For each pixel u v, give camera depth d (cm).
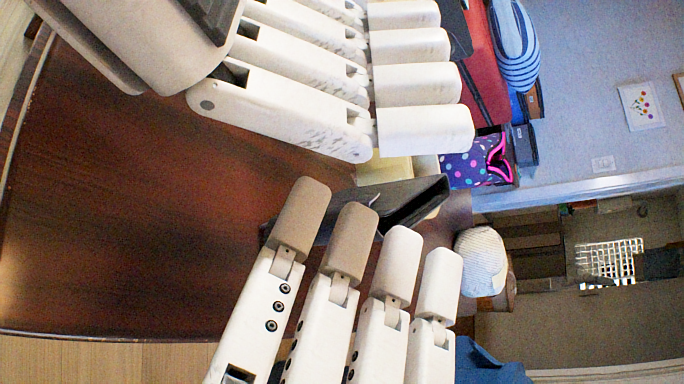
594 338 266.3
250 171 21.5
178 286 16.2
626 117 158.0
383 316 11.7
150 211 15.5
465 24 48.8
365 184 31.9
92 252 12.9
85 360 61.8
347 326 10.9
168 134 16.9
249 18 11.4
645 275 431.0
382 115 11.1
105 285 13.1
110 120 14.3
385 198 20.8
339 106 10.9
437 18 13.7
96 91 13.7
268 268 10.9
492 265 52.1
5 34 53.7
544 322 293.4
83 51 7.2
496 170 51.2
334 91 11.7
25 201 10.8
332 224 18.3
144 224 15.2
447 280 13.6
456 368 84.4
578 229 564.5
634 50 162.9
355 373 10.5
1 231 9.9
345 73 11.7
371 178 31.5
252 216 21.1
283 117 9.8
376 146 11.7
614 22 171.8
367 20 14.3
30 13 58.3
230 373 9.3
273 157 23.4
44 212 11.4
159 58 7.5
